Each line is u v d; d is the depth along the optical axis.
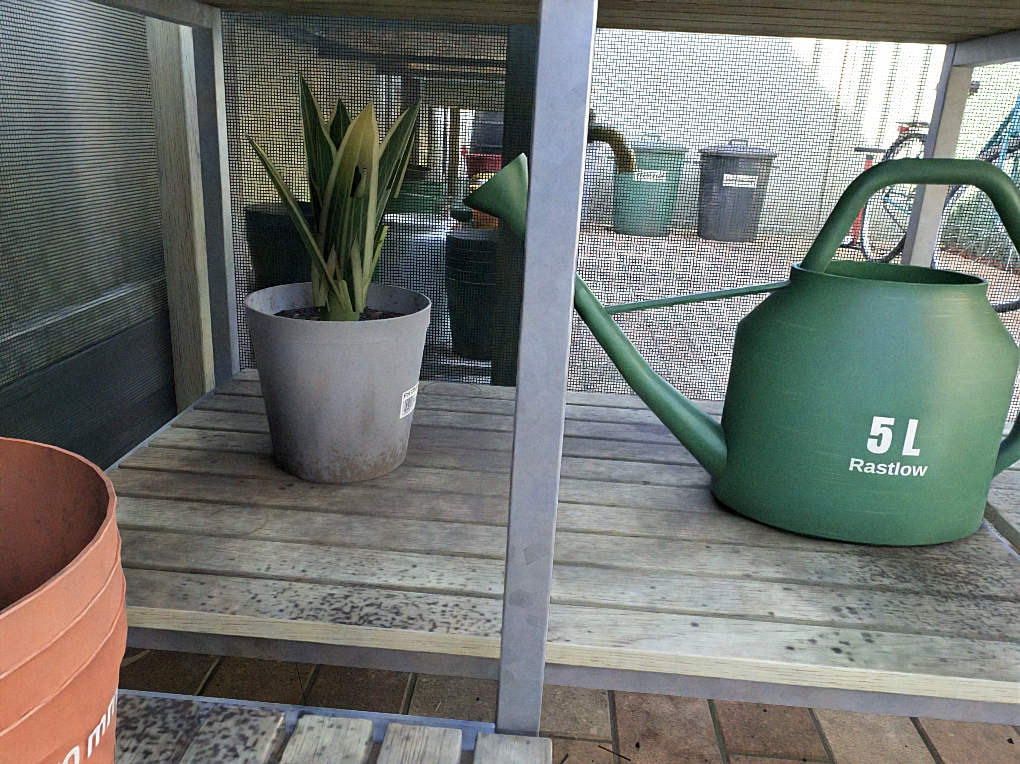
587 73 0.343
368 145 0.645
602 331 0.696
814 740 0.874
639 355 0.707
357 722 0.451
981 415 0.643
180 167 1.011
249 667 0.939
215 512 0.672
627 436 0.887
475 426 0.892
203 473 0.742
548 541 0.414
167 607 0.544
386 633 0.536
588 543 0.657
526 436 0.397
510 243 1.073
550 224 0.364
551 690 0.928
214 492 0.708
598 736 0.863
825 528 0.669
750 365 0.679
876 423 0.635
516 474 0.403
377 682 0.926
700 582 0.610
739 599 0.590
